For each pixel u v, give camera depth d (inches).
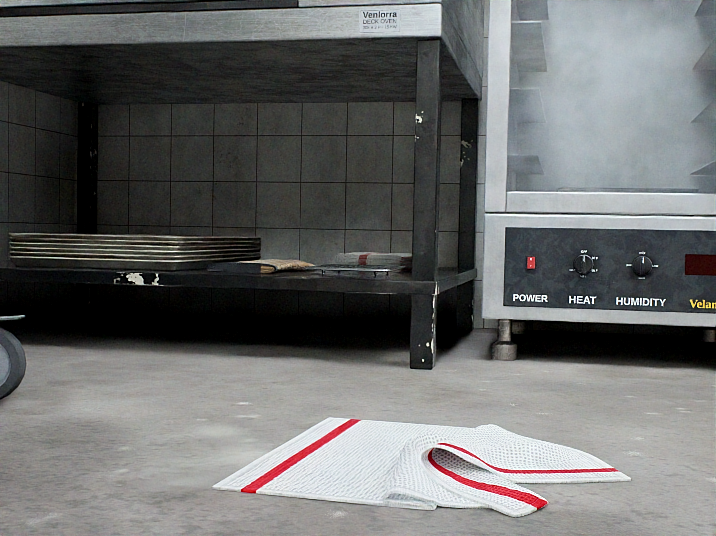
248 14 82.71
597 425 58.70
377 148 121.05
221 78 103.32
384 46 83.90
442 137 119.25
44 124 122.30
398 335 108.76
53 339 98.05
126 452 49.09
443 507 40.32
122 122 128.34
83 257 92.65
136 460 47.43
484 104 118.01
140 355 86.98
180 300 127.43
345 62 92.13
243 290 125.50
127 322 117.50
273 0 82.20
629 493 43.14
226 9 83.19
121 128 128.40
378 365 83.55
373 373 78.69
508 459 47.36
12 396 64.62
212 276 85.06
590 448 52.23
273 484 42.90
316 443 51.43
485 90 117.92
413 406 63.92
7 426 54.89
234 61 92.82
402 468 42.86
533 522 38.46
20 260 94.11
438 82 80.44
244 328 113.10
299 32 81.80
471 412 62.17
